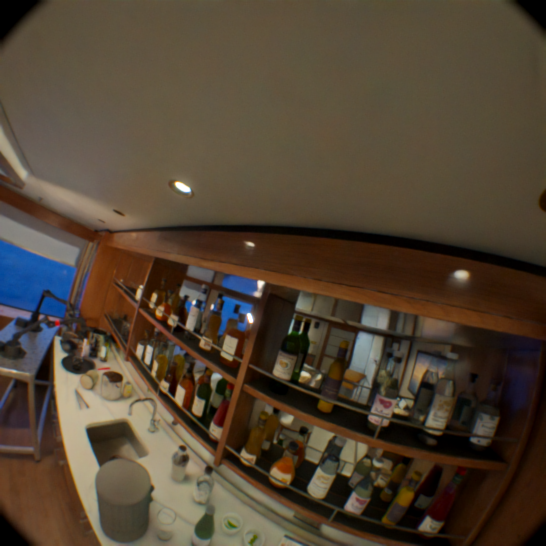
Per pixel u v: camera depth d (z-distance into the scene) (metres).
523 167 0.084
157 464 0.560
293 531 0.385
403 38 0.059
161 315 0.965
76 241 1.672
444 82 0.074
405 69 0.082
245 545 0.291
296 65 0.112
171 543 0.221
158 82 0.137
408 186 0.211
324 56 0.097
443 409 0.332
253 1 0.057
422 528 0.190
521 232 0.151
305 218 0.406
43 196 0.805
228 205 0.446
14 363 0.458
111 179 0.415
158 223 0.776
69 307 1.051
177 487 0.482
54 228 1.366
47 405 0.841
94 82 0.114
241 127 0.205
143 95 0.153
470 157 0.122
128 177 0.392
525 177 0.090
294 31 0.080
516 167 0.091
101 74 0.106
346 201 0.301
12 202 0.770
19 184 0.416
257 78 0.133
